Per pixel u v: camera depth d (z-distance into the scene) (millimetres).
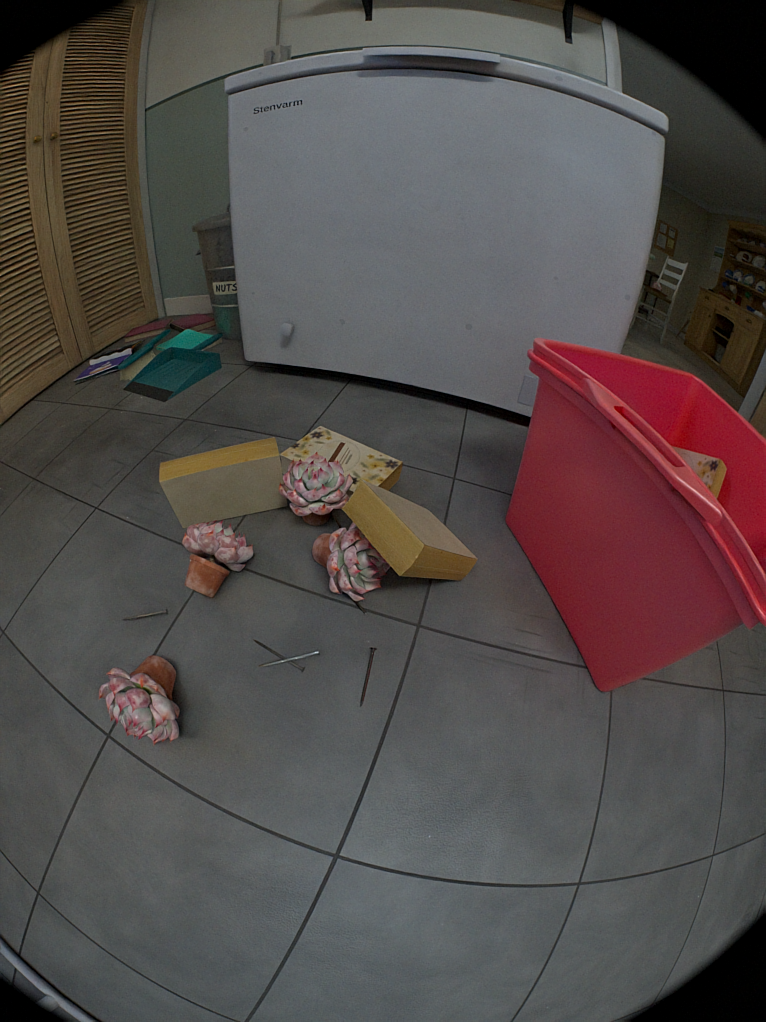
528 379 659
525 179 360
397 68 239
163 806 277
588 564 378
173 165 835
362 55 207
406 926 195
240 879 230
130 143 660
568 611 427
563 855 229
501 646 423
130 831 246
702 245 1988
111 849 223
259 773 319
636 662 295
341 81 280
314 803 300
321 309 708
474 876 232
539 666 401
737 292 1626
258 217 566
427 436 717
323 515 533
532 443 440
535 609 457
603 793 273
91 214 767
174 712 305
